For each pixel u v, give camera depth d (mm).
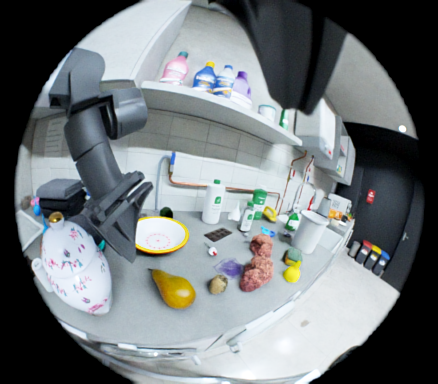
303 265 399
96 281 102
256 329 326
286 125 670
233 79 418
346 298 737
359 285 841
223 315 204
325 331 432
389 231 920
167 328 144
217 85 422
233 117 535
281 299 252
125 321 118
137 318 139
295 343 436
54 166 285
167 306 197
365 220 1624
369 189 1564
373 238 1322
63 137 281
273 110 592
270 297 262
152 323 143
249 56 569
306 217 478
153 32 152
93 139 87
